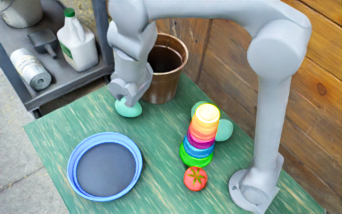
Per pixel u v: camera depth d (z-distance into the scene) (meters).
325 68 0.800
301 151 1.043
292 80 0.917
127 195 0.670
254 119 1.181
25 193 1.191
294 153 1.080
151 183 0.692
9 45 1.441
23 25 1.514
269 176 0.568
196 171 0.672
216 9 0.350
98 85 1.567
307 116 0.940
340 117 0.838
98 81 1.584
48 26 1.548
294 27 0.333
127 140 0.734
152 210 0.653
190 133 0.643
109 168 0.701
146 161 0.725
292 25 0.334
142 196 0.671
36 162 1.275
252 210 0.660
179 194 0.680
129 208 0.653
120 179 0.688
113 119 0.794
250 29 0.373
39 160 1.282
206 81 1.341
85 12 1.943
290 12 0.341
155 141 0.762
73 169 0.687
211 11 0.355
